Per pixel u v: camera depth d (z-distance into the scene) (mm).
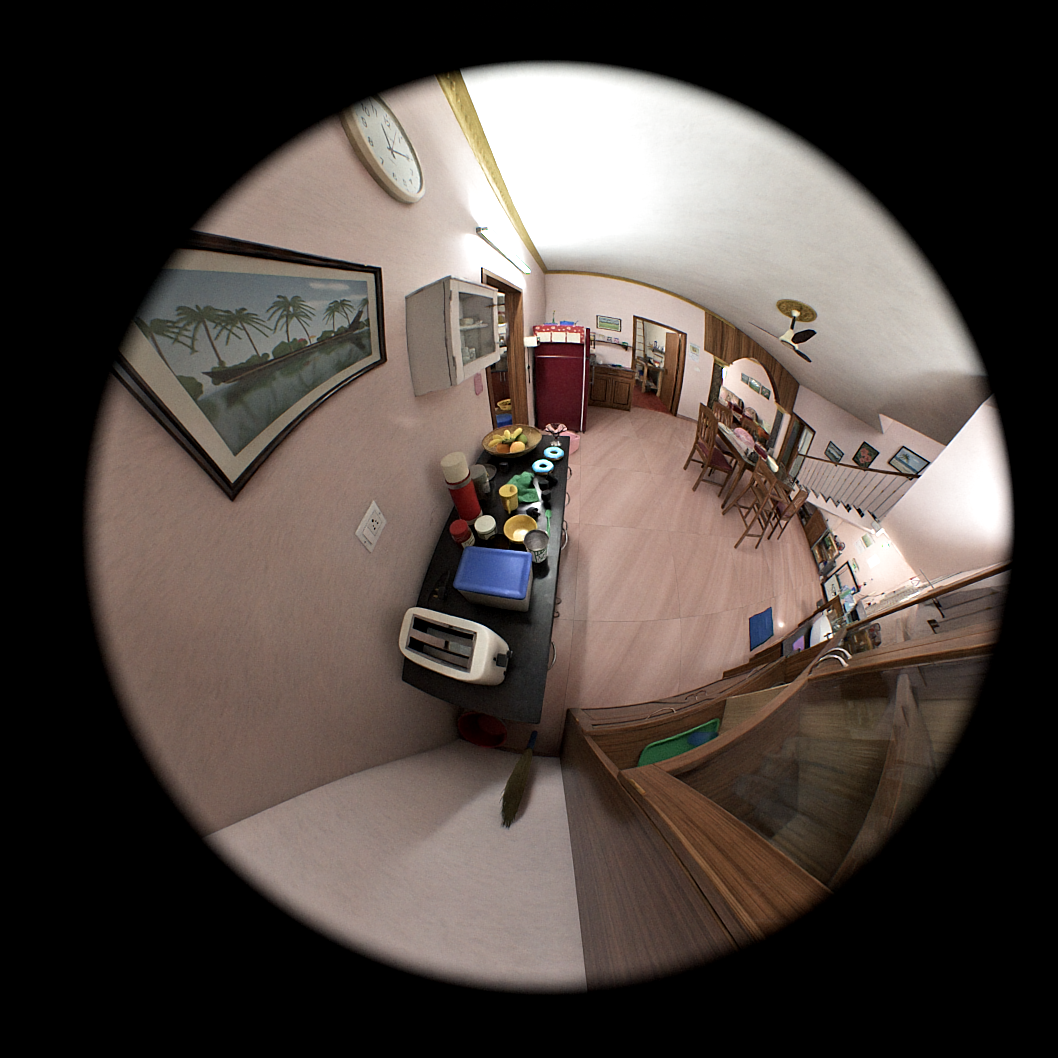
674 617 1368
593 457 2498
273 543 99
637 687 1080
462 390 852
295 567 165
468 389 906
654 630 1329
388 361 331
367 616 417
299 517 185
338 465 301
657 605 1444
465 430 987
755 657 850
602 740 384
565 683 1149
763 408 3043
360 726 164
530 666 566
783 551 1561
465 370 540
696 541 1769
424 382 501
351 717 156
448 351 424
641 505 2039
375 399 361
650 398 4161
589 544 1787
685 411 3419
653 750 307
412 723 429
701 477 2012
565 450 1191
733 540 1751
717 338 1633
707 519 1930
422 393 533
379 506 495
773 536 1736
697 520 1922
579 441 2716
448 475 692
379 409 395
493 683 464
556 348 1919
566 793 232
